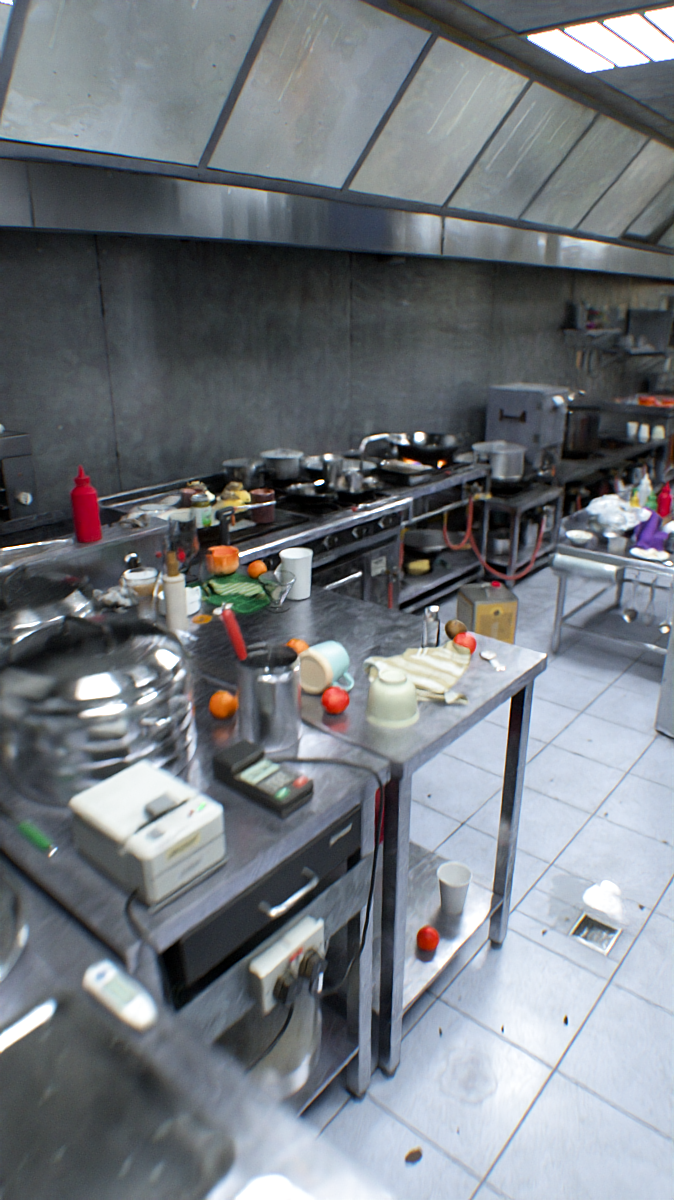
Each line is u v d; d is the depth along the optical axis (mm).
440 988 1986
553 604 4546
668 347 7097
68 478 3074
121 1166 707
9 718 1219
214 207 2521
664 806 2704
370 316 4283
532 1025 1874
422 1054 1803
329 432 4245
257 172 2586
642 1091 1698
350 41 2338
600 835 2561
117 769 1240
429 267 4600
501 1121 1642
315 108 2493
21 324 2774
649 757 3001
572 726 3231
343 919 1411
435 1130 1625
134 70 1991
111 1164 709
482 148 3240
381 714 1490
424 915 1967
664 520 3736
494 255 3899
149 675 1251
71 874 1104
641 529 3635
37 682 1207
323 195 2891
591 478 5726
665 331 6995
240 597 2147
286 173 2674
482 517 4631
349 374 4261
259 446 3858
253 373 3711
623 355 7296
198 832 1058
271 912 1154
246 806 1259
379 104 2653
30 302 2780
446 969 2044
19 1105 764
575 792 2792
